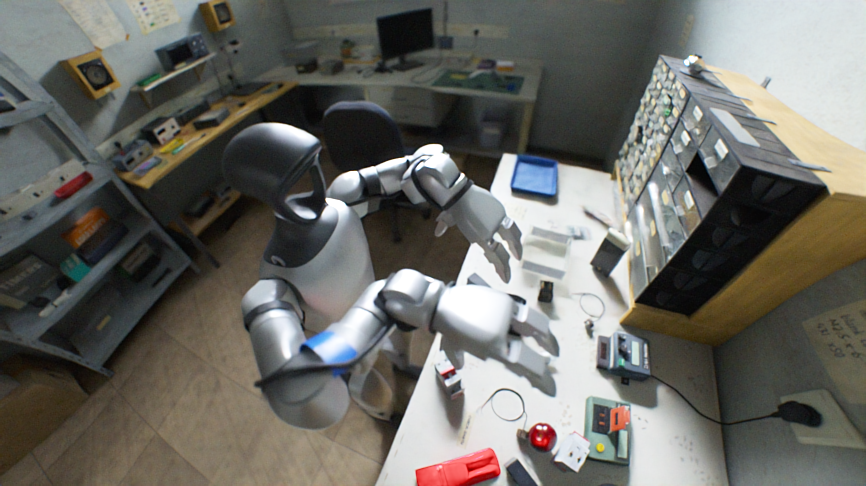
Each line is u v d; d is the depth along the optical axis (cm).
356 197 56.1
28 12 101.6
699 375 60.4
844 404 33.3
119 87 142.0
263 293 39.6
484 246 43.8
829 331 36.8
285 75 229.5
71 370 135.4
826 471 33.4
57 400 113.3
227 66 209.5
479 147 236.2
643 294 63.6
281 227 44.8
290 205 45.1
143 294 160.6
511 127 254.9
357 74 211.4
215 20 175.1
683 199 55.6
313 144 36.7
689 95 55.7
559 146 250.0
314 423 26.8
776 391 42.7
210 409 127.5
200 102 183.4
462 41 216.5
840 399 33.8
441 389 65.5
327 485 106.8
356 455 115.1
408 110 204.2
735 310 53.6
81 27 116.1
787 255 40.0
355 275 54.1
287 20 248.1
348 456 114.8
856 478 31.2
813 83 47.2
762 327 50.7
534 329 32.7
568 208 103.7
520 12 186.7
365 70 216.9
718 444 49.2
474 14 198.7
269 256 45.5
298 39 262.0
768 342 47.9
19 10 99.8
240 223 221.2
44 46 107.2
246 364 144.2
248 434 120.3
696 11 100.7
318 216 43.8
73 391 119.3
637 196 83.3
